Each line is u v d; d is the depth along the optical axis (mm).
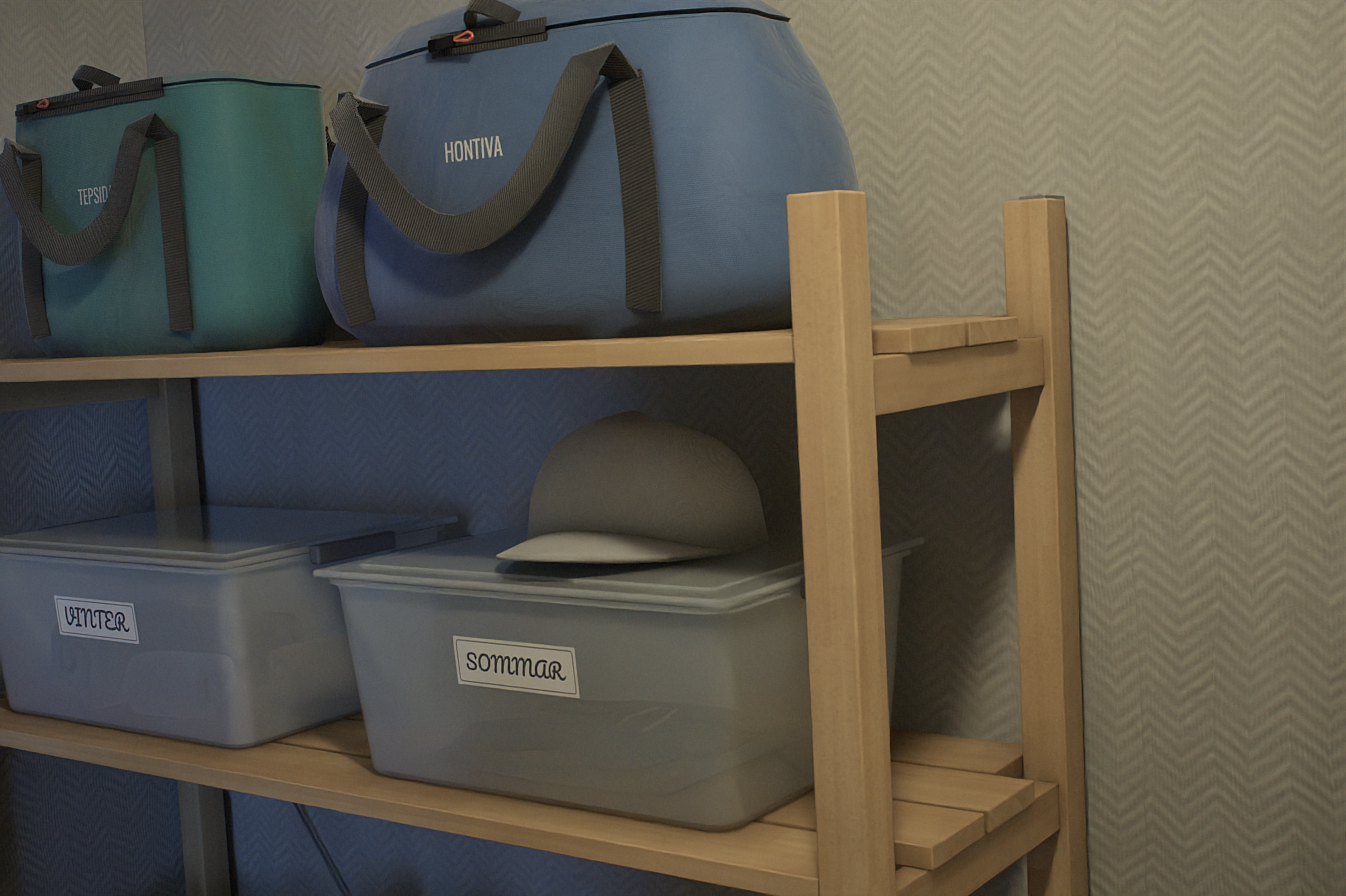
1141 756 1223
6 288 1661
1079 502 1232
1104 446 1216
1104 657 1232
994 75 1237
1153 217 1179
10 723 1497
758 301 1089
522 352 1085
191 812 1796
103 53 1750
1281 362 1138
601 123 1110
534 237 1139
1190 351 1173
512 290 1156
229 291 1394
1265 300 1140
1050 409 1184
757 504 1248
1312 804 1155
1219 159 1148
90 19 1737
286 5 1661
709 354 1001
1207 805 1198
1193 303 1168
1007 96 1233
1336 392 1119
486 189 1156
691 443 1215
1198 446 1176
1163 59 1163
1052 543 1194
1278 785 1167
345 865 1737
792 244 956
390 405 1632
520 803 1175
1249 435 1155
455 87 1182
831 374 950
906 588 1322
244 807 1822
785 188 1082
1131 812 1232
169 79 1404
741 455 1400
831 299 945
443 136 1186
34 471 1688
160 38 1776
